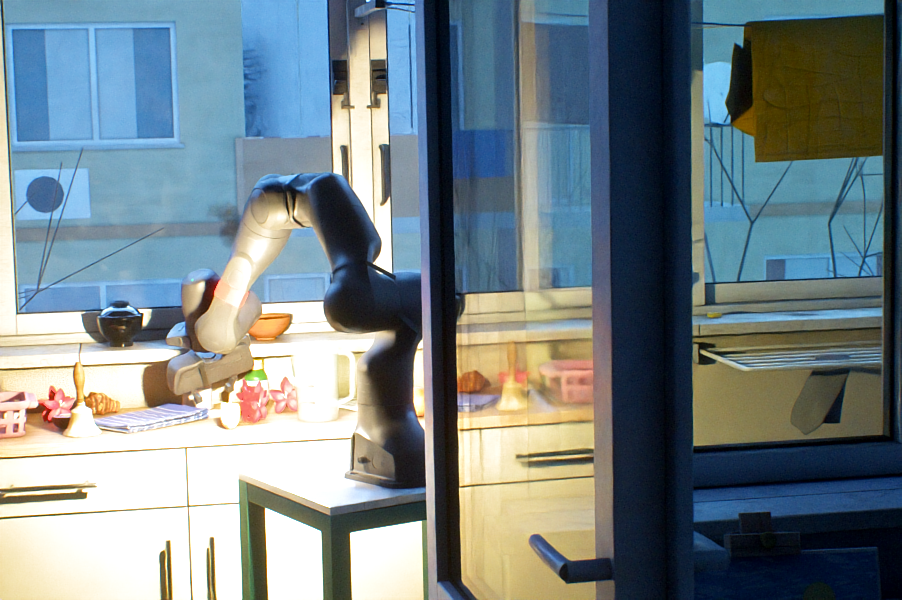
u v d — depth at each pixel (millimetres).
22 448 3576
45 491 3604
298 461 3701
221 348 3622
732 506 2460
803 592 2131
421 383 4141
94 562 3640
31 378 3962
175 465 3651
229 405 3683
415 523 3766
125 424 3737
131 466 3633
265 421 3790
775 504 2467
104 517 3634
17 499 3595
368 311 3171
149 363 4011
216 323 3598
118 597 3657
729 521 2384
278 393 3887
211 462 3665
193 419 3798
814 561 2138
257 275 3560
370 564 3756
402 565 3770
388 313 3202
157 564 3666
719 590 2124
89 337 4048
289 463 3698
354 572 3751
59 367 3972
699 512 2428
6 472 3585
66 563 3628
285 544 3715
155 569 3666
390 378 3222
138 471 3637
